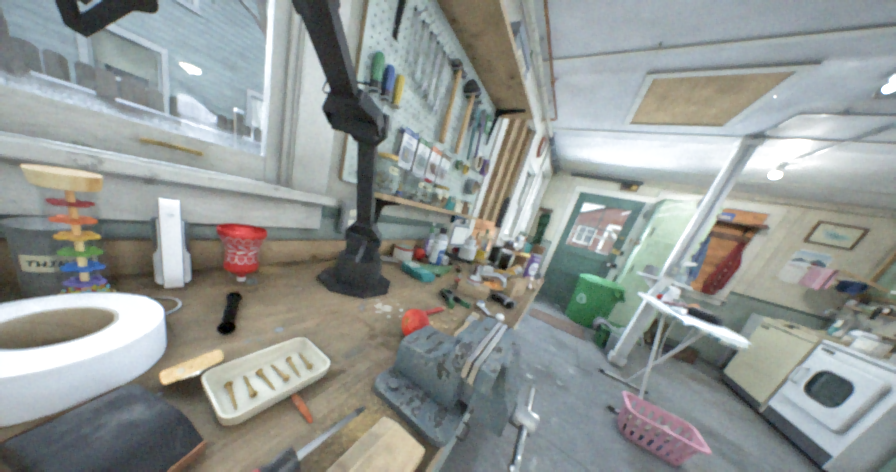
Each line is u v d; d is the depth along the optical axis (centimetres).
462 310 67.4
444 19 82.6
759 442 185.3
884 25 95.5
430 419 29.1
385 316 53.1
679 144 227.5
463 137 122.3
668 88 159.3
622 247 374.5
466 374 25.1
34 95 33.6
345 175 73.4
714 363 329.5
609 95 183.2
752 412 227.6
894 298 231.3
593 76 167.4
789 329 230.9
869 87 118.0
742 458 163.2
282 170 61.8
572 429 149.1
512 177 244.1
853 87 124.8
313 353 35.3
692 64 136.7
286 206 62.8
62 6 16.2
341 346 39.8
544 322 317.1
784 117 158.3
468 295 80.7
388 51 69.7
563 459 127.2
